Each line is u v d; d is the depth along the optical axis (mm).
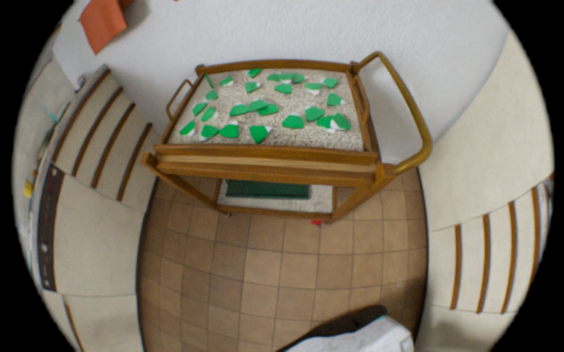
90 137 402
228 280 792
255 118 375
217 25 374
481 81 269
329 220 716
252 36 424
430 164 777
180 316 669
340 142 336
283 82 420
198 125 381
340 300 714
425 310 502
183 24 344
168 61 478
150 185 922
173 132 380
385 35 342
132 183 755
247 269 819
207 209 973
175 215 961
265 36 424
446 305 368
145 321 603
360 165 318
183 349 545
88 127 392
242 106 387
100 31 160
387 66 320
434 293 500
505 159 215
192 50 453
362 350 329
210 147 309
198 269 816
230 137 350
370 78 517
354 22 335
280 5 319
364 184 320
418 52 346
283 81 416
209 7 306
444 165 646
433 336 317
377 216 898
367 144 314
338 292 736
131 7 187
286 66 456
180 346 554
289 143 340
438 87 434
